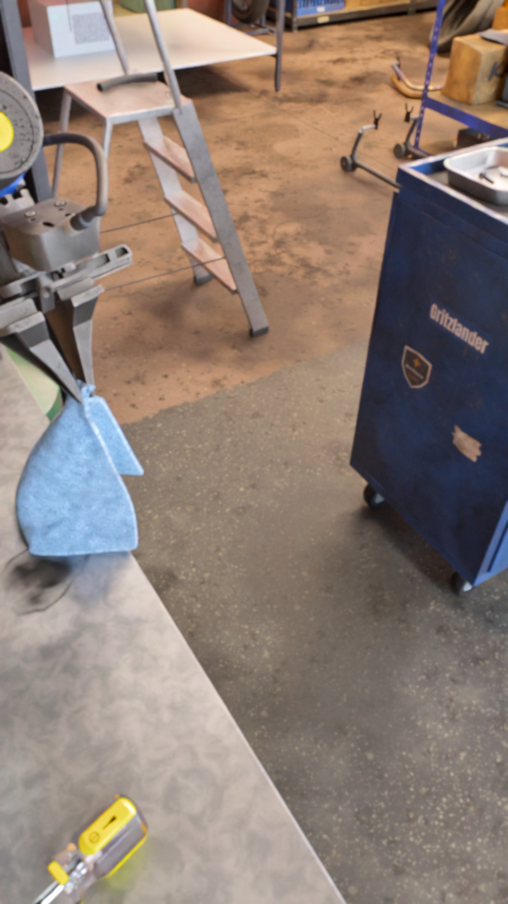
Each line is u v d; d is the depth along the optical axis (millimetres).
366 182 3450
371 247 2961
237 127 3978
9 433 742
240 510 1872
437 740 1427
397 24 5763
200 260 2459
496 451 1328
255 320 2423
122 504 625
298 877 444
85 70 3945
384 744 1419
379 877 1246
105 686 535
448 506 1516
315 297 2663
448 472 1475
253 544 1788
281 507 1882
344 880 1242
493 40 3369
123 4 5981
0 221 475
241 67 4824
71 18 4045
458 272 1249
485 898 1226
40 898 417
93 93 1928
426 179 1244
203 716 519
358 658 1558
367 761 1394
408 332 1426
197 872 445
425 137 3907
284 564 1743
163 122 4017
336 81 4627
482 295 1220
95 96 1914
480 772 1382
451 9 5251
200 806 474
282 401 2208
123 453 633
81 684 536
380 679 1522
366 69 4834
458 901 1222
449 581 1659
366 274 2795
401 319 1430
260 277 2766
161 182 2352
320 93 4442
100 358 2358
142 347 2408
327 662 1550
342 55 5077
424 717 1462
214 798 478
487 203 1234
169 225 3080
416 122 3519
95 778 486
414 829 1304
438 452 1480
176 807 473
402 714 1465
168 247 2933
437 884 1240
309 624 1619
